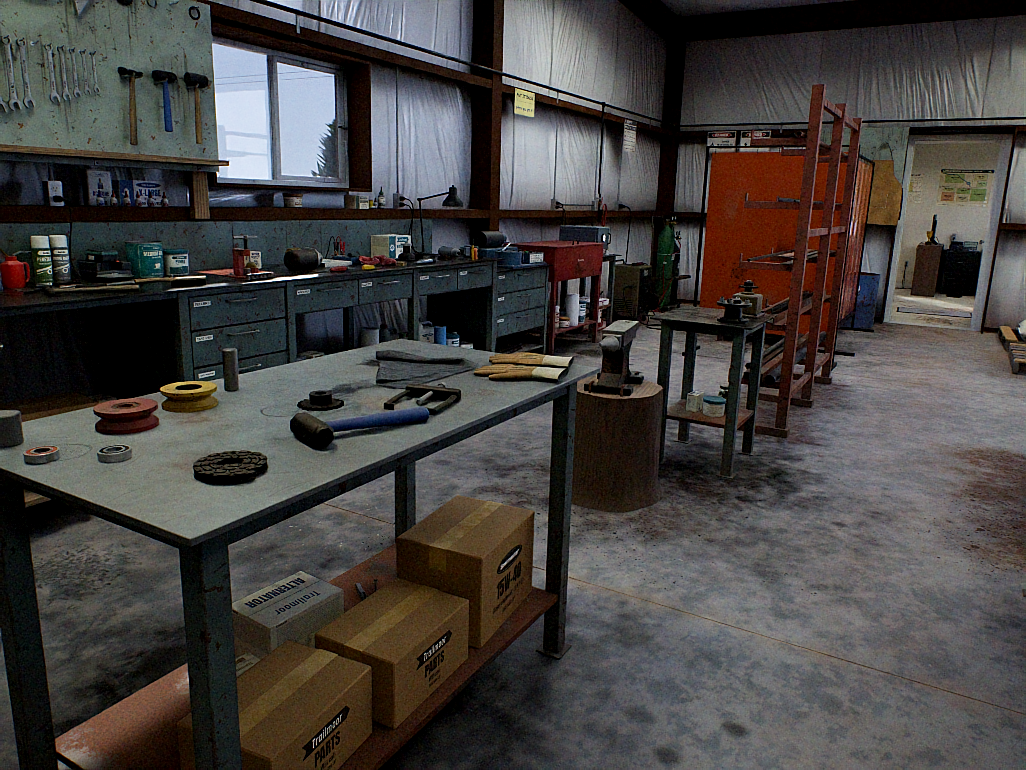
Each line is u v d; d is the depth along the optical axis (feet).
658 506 10.957
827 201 15.759
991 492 11.905
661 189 32.916
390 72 17.403
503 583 6.501
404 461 4.753
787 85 30.097
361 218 16.207
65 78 10.359
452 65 19.412
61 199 10.890
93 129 10.869
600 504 10.750
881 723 6.459
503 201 22.412
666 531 10.126
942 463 13.214
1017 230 27.191
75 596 8.078
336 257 15.051
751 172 20.793
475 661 6.057
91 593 8.148
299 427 4.511
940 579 9.028
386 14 16.980
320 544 9.449
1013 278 27.454
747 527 10.330
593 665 7.147
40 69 10.154
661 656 7.321
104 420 4.634
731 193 21.173
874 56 28.414
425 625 5.597
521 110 21.195
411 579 6.372
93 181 11.472
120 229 11.591
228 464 4.115
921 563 9.425
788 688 6.892
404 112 17.897
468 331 18.628
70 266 11.016
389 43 17.267
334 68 15.757
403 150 18.052
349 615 5.700
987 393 18.481
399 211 17.257
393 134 17.684
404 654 5.241
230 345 11.337
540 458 12.848
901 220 28.967
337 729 4.803
